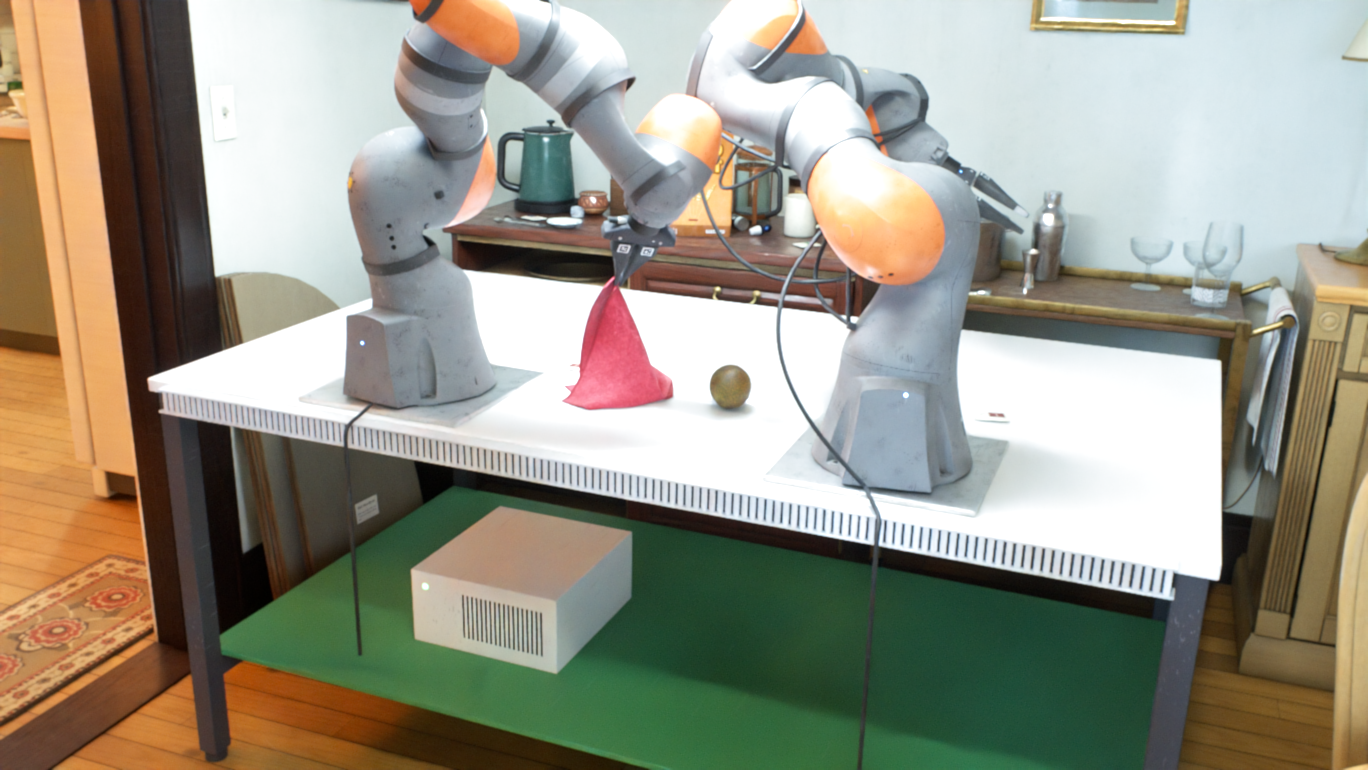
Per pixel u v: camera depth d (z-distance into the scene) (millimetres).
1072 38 3062
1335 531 2702
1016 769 2101
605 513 3403
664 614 2589
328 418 2044
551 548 2522
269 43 2756
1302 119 2936
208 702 2410
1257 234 3041
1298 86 2919
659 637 2498
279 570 2860
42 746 2487
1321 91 2905
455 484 3218
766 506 1781
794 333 2593
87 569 3222
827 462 1840
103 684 2707
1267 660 2835
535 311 2718
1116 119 3079
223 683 2435
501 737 2559
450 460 1974
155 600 2848
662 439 1976
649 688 2317
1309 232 2999
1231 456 3213
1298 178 2974
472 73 1854
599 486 1880
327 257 3053
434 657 2406
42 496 3674
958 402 1833
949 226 1707
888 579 2764
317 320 2608
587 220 3292
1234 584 3196
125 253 2584
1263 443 2919
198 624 2358
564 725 2196
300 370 2278
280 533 2830
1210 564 1591
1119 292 2988
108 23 2418
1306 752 2571
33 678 2722
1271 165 2987
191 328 2616
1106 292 2985
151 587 2850
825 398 2190
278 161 2836
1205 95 2994
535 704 2258
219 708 2434
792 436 2002
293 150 2881
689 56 3416
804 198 3171
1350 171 2931
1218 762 2531
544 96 1806
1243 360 2671
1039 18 3058
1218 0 2926
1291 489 2721
